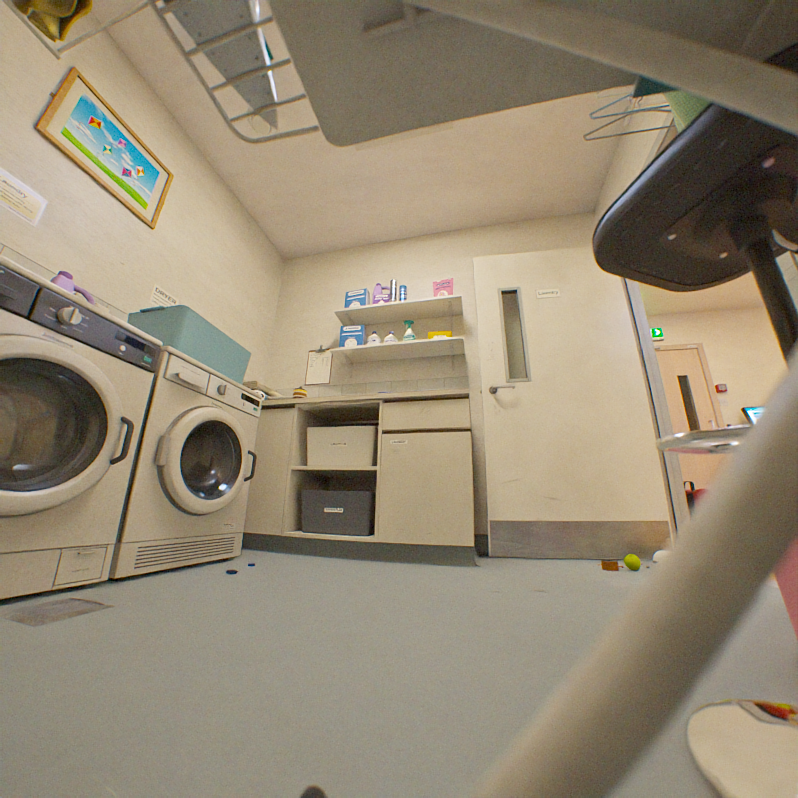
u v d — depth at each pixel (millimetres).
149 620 682
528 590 1060
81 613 683
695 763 314
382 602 916
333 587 1066
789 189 372
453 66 382
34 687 409
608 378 1897
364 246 2863
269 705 416
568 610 843
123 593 855
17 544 719
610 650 79
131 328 1021
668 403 3421
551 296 2119
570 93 403
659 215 441
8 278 717
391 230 2703
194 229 1995
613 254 520
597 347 1963
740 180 378
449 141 1976
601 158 2021
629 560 1348
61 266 1284
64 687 416
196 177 2007
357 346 2290
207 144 1997
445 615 813
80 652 516
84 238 1371
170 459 1114
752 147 342
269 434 1912
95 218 1416
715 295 3300
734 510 78
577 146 1959
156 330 1323
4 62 1083
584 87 396
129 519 994
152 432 1091
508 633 692
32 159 1179
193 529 1239
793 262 901
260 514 1781
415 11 333
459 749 346
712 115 327
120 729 348
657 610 77
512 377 2205
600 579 1202
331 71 390
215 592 931
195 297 2003
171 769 300
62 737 327
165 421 1144
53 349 779
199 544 1263
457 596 991
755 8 311
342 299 2747
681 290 595
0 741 312
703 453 492
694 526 84
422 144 2001
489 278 2258
